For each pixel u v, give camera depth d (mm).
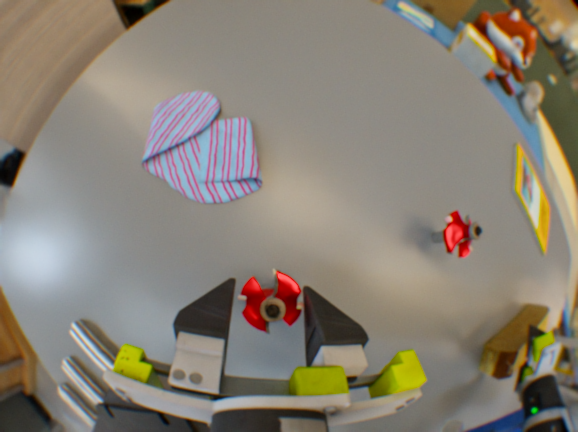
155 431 140
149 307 195
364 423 187
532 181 247
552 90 676
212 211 212
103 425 136
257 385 90
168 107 215
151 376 88
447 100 258
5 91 232
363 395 194
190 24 250
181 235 207
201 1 262
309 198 220
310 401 74
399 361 102
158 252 203
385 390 93
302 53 248
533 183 247
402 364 97
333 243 215
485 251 227
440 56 278
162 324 193
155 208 209
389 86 249
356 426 186
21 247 183
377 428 186
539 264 237
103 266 196
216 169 213
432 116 249
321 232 216
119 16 540
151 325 192
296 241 213
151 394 71
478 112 264
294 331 201
